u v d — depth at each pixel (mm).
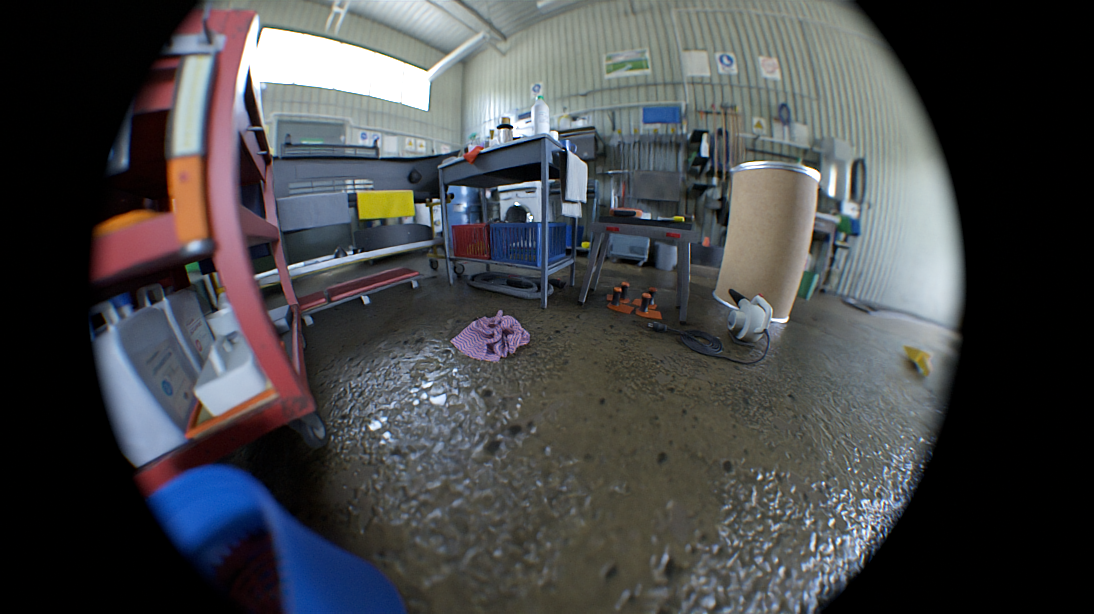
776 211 606
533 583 124
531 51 2042
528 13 1559
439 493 255
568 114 2059
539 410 462
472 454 344
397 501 222
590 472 302
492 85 2580
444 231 1285
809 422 212
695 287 1317
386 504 211
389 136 2218
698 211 1816
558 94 2164
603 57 1652
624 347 699
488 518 223
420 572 120
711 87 1199
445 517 215
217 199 87
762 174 619
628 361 622
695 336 714
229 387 121
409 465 297
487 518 223
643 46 1350
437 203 1530
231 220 111
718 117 1306
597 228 897
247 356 172
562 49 1836
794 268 603
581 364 627
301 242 1636
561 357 666
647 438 353
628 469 294
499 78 2477
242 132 127
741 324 603
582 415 440
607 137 2089
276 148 1074
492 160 932
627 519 204
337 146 875
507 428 412
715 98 1228
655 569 114
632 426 392
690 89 1338
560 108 2234
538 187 2305
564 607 87
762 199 659
